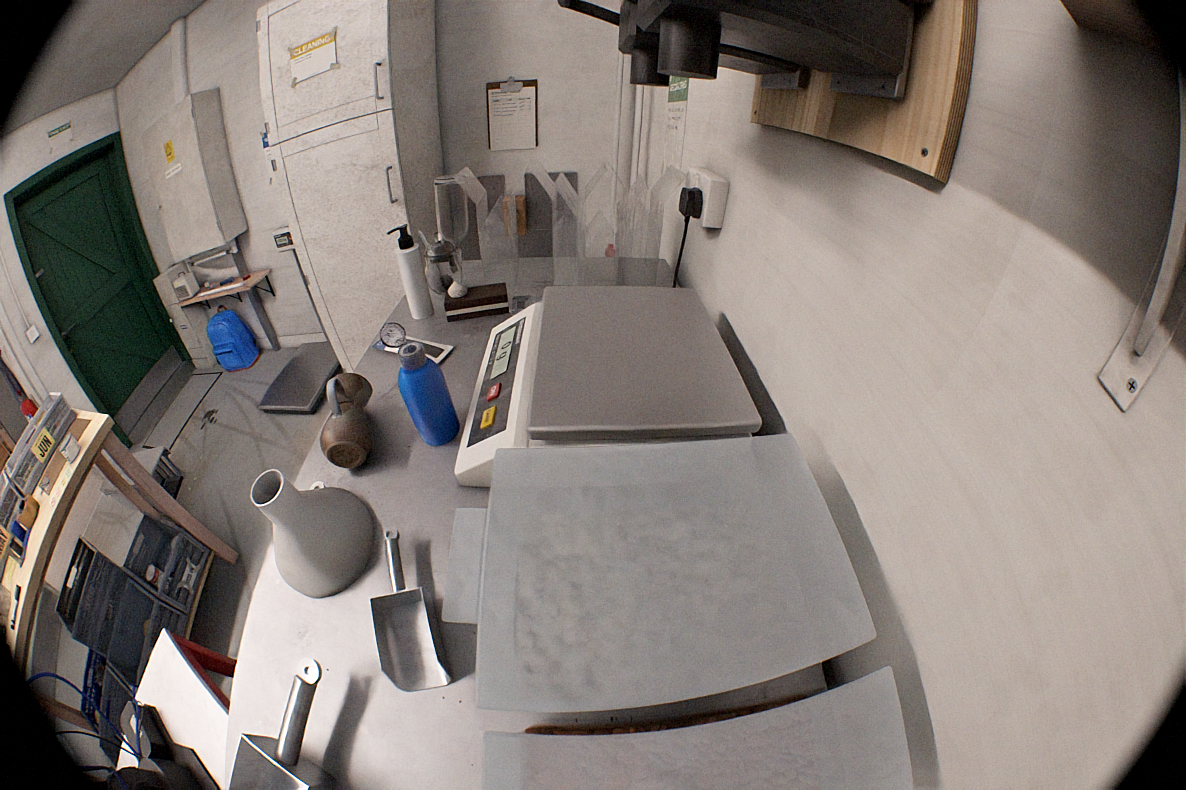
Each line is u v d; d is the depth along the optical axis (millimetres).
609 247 1653
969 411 163
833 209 296
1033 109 68
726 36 184
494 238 1744
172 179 876
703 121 610
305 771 113
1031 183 91
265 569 271
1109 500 52
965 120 123
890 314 240
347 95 817
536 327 499
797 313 385
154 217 1094
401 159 1038
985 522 139
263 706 156
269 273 1651
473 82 1218
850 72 182
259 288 1699
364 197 1087
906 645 176
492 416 394
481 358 574
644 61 276
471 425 413
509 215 1548
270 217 1426
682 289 544
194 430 1365
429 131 1222
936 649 146
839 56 153
